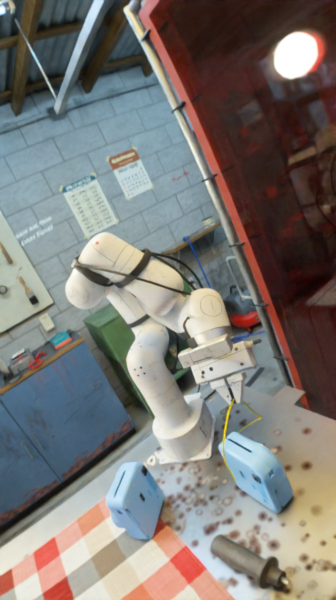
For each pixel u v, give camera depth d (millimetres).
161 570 472
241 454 481
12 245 2149
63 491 2012
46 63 1861
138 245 2614
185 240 2618
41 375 1892
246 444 494
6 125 2110
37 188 2237
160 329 727
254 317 2702
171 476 661
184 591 424
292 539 428
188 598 411
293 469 539
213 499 560
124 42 2040
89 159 2394
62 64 1977
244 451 483
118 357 2052
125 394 2633
